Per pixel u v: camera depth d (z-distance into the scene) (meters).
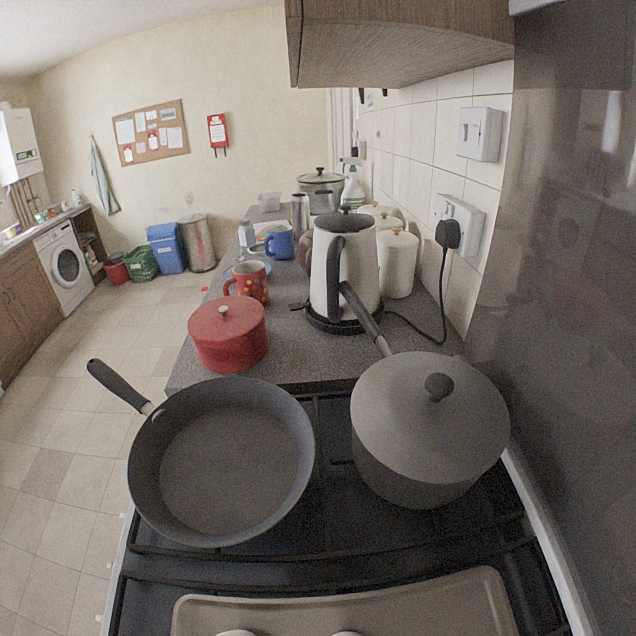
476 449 0.254
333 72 0.505
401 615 0.199
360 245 0.528
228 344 0.489
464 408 0.289
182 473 0.342
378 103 0.929
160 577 0.235
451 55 0.324
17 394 1.563
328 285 0.496
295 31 0.265
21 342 1.775
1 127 1.559
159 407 0.383
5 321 1.619
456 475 0.240
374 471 0.290
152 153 2.531
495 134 0.359
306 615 0.207
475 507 0.319
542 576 0.206
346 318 0.595
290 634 0.190
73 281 2.475
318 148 2.682
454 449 0.255
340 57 0.384
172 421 0.394
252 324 0.515
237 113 2.430
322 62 0.416
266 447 0.379
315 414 0.435
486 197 0.434
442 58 0.348
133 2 1.275
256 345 0.531
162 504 0.299
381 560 0.280
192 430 0.401
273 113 2.461
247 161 2.704
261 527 0.267
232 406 0.437
